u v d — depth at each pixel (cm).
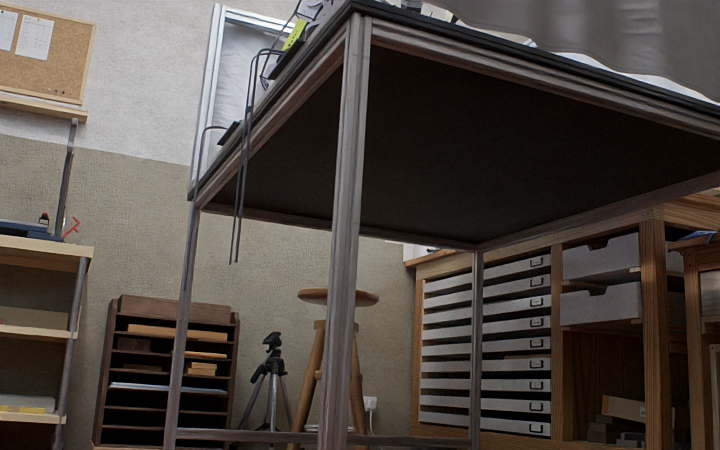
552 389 235.8
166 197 309.7
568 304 233.1
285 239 327.8
